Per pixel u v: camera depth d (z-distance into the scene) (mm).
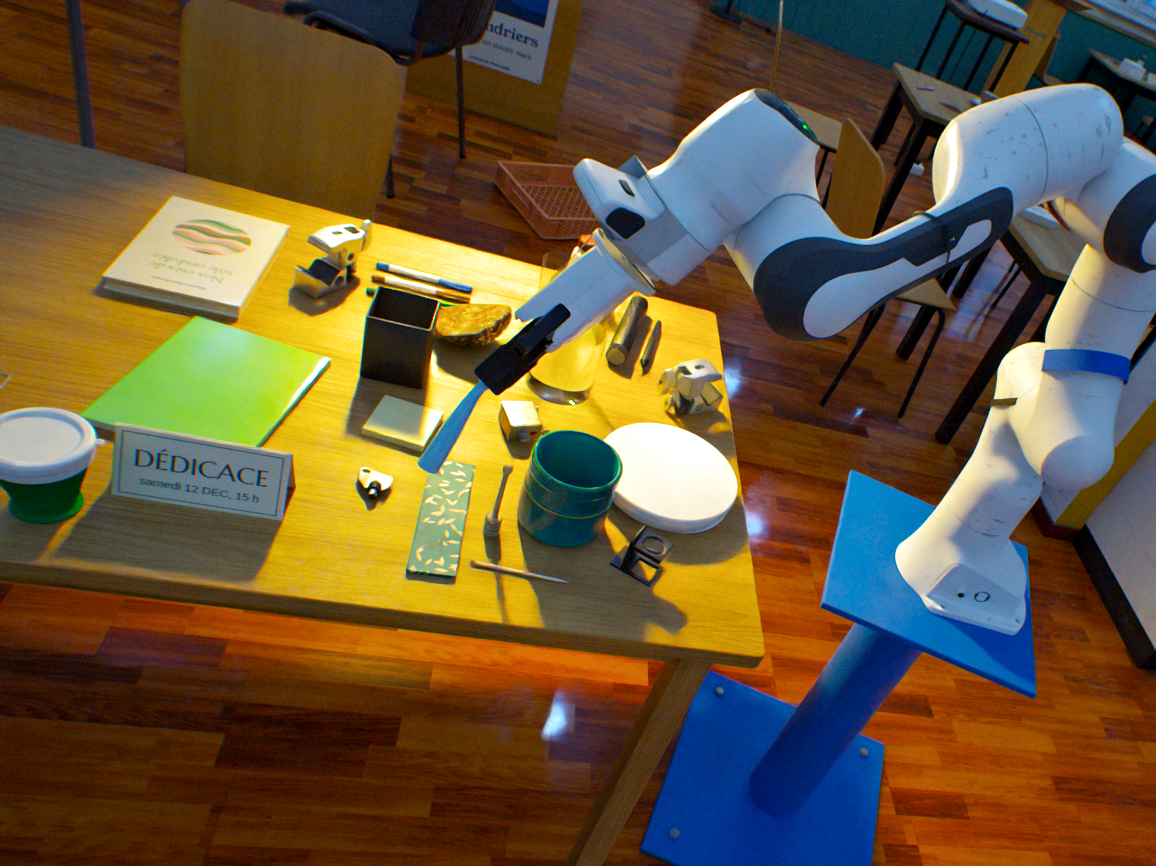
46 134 2539
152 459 900
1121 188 884
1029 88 7633
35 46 2861
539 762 1665
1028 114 821
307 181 1878
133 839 1334
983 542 1266
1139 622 2581
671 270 759
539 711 1745
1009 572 1306
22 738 1379
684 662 1117
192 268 1177
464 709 1689
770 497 2520
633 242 723
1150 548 2595
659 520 1136
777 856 1687
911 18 7127
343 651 1687
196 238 1227
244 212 1347
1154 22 7464
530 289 1480
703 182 723
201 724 1493
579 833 1592
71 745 1397
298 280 1250
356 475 1043
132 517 895
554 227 3130
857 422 3000
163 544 885
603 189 699
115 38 3087
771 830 1724
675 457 1224
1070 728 2266
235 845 1378
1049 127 821
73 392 982
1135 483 2704
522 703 1744
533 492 1033
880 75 7109
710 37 6046
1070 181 856
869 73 7016
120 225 1220
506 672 1783
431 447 827
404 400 1154
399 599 938
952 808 1939
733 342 3094
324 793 1483
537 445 1038
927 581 1313
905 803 1903
